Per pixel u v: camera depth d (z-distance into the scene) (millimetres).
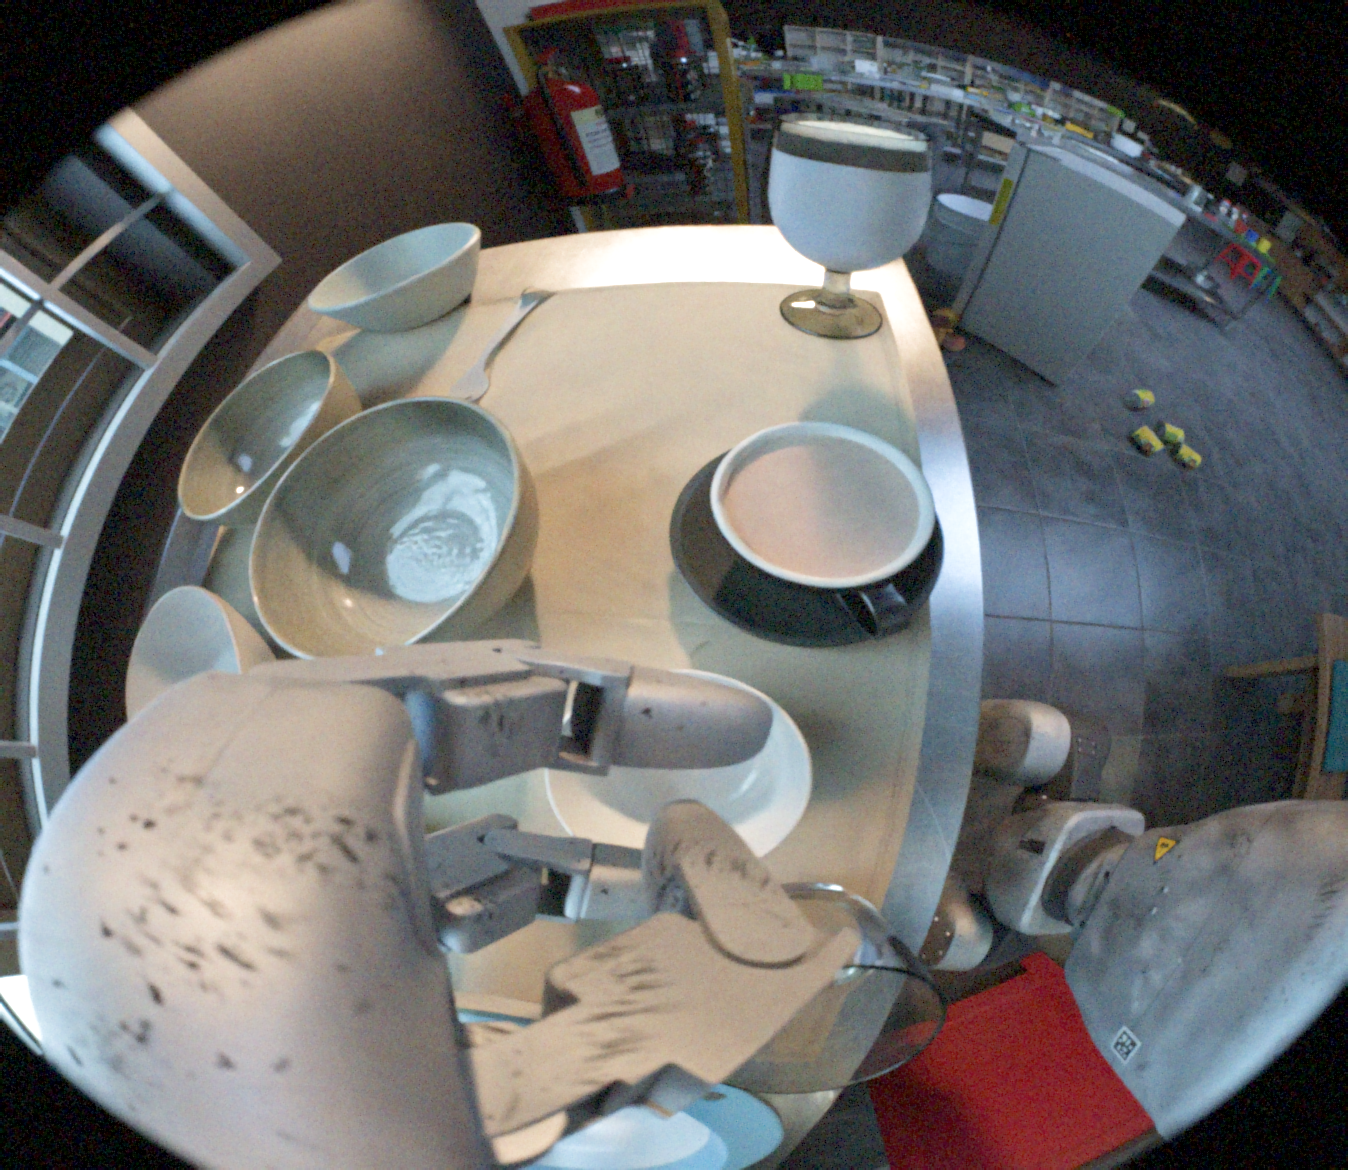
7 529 112
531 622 231
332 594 224
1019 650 970
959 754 191
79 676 193
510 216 601
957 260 1154
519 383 269
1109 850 210
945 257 1174
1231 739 773
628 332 268
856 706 203
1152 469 992
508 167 510
